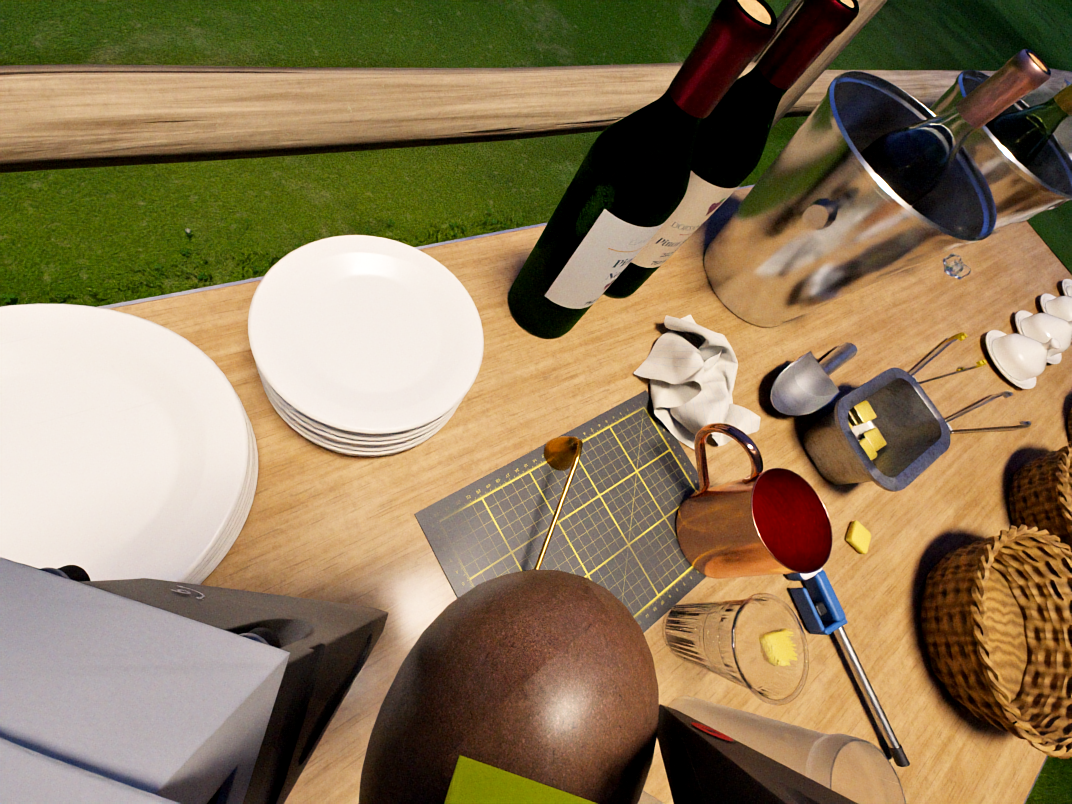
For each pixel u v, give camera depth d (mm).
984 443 683
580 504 421
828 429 516
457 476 394
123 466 278
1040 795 1445
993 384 753
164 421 293
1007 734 496
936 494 603
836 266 476
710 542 404
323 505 350
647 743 96
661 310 553
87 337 288
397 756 94
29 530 253
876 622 492
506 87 570
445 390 336
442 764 88
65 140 393
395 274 366
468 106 553
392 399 325
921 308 766
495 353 451
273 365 300
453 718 91
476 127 564
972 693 453
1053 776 1491
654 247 454
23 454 264
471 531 378
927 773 445
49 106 383
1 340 273
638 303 544
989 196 476
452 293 371
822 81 938
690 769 95
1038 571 558
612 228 337
